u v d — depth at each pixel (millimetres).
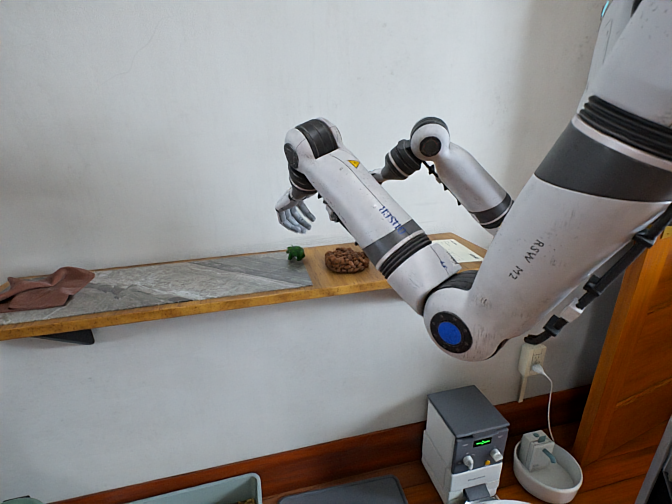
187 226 874
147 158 802
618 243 266
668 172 222
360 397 1199
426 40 850
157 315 657
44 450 999
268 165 868
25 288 709
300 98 831
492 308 334
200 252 904
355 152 905
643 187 232
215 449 1136
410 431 1293
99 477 1072
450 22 848
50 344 899
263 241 932
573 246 272
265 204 899
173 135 798
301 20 777
